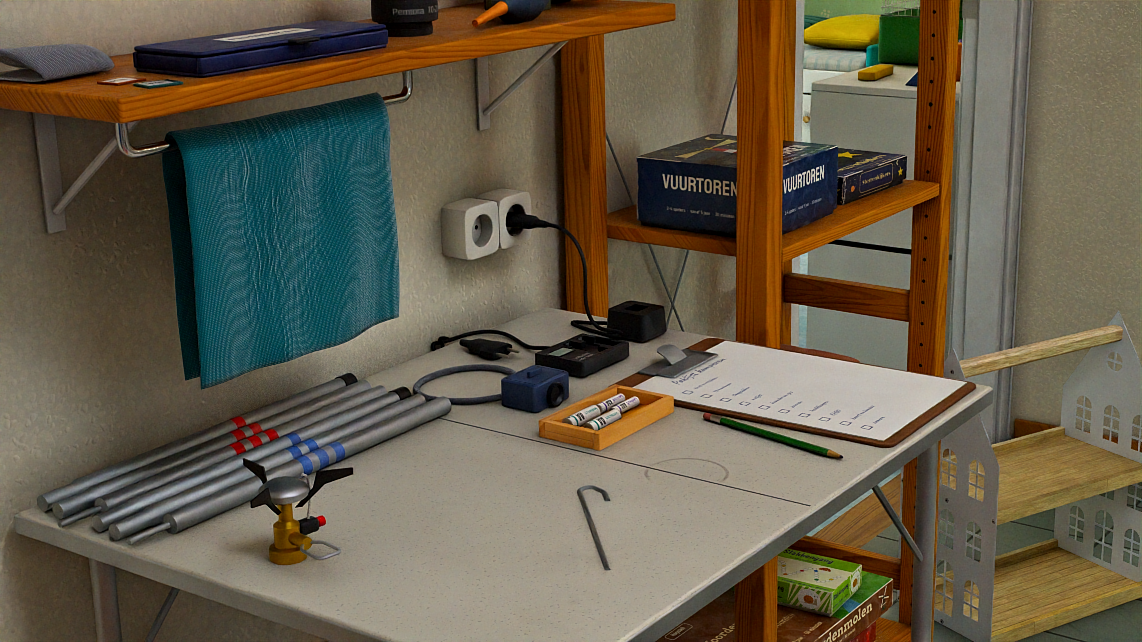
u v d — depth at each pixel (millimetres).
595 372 1880
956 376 2671
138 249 1621
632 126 2283
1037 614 2805
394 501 1530
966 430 2671
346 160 1566
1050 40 3348
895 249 3658
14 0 1470
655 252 2378
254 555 1422
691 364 1874
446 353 1960
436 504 1521
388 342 1938
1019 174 3442
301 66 1465
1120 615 2822
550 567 1386
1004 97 3366
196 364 1492
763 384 1811
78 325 1576
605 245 2165
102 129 1566
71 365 1577
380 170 1609
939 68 2339
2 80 1413
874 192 2315
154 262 1639
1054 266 3455
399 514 1500
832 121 3673
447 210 1975
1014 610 2820
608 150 2245
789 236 2086
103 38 1552
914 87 3578
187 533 1470
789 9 2466
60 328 1560
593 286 2158
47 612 1597
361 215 1591
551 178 2150
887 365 3738
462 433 1698
